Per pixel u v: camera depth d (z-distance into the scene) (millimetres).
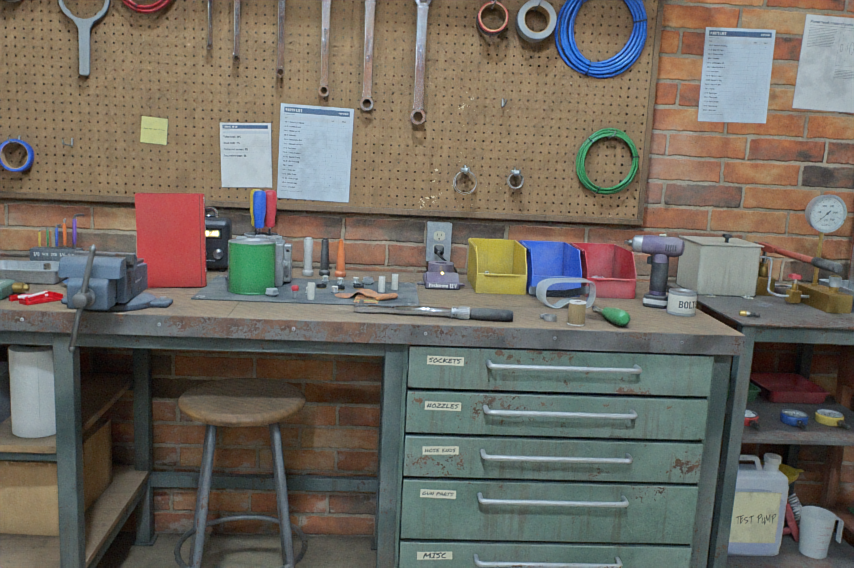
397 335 1845
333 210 2456
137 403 2489
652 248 2137
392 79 2398
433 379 1877
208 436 2003
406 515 1936
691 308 2068
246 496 2642
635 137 2466
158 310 1849
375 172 2446
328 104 2402
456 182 2490
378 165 2442
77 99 2363
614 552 1982
